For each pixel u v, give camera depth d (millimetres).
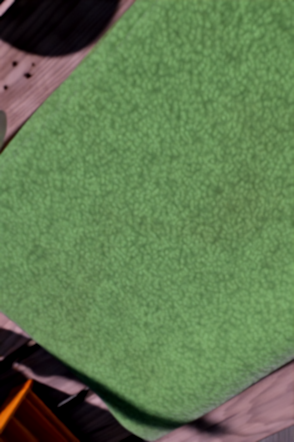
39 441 566
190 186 426
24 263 485
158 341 500
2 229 473
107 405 543
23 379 560
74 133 420
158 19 372
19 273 490
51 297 499
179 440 565
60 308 503
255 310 461
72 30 389
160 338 498
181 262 459
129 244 459
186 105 396
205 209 433
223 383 491
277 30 363
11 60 406
